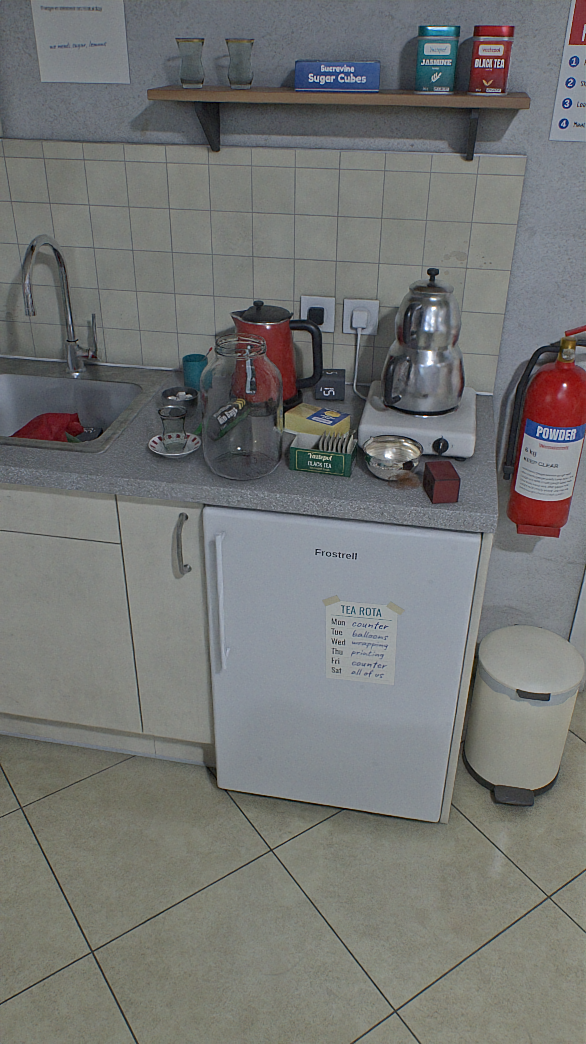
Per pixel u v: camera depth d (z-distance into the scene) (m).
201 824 2.021
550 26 1.637
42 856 1.940
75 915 1.813
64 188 1.972
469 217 1.835
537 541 2.221
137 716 2.042
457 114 1.745
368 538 1.609
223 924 1.797
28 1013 1.633
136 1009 1.641
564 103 1.696
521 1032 1.609
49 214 2.011
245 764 1.998
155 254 2.012
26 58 1.850
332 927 1.793
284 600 1.724
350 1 1.679
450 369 1.709
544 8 1.624
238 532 1.659
